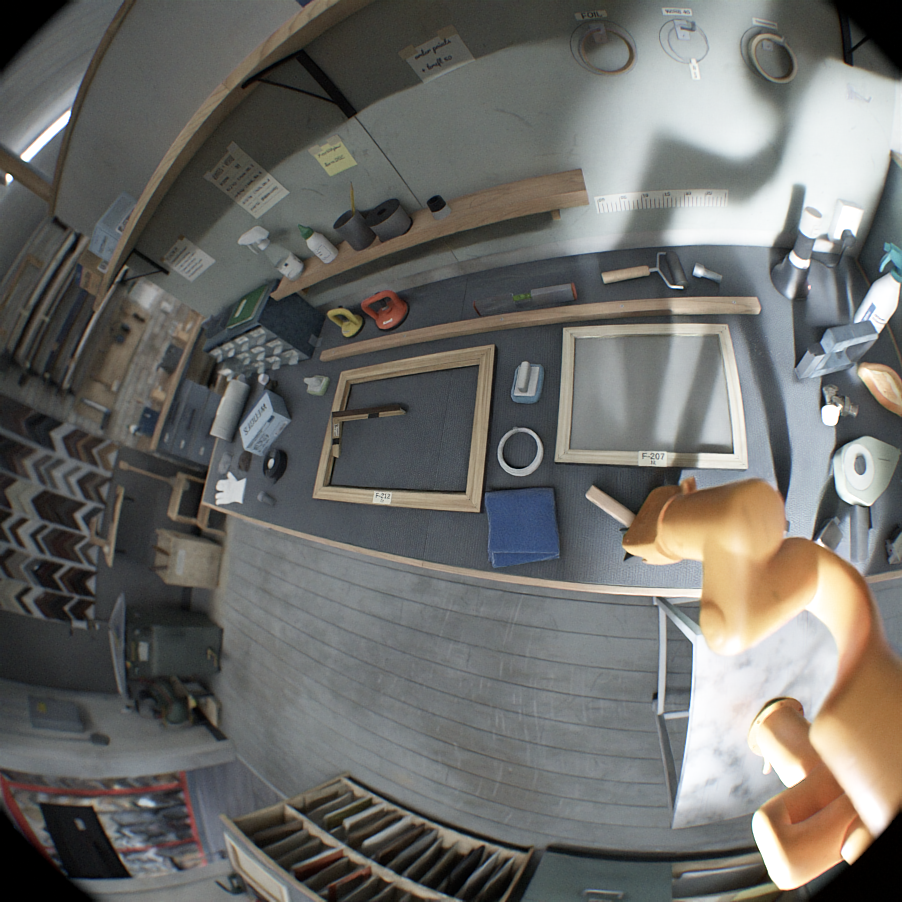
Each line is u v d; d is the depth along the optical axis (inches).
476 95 15.91
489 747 46.69
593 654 46.22
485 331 31.14
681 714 30.87
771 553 7.69
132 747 43.84
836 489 13.63
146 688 67.76
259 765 64.69
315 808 42.99
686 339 21.95
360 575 70.80
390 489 30.04
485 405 27.84
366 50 12.55
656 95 12.42
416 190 24.86
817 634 12.75
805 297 17.24
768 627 7.03
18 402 46.61
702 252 23.48
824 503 14.08
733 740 13.01
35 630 42.03
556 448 24.08
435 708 53.64
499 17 9.86
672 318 23.42
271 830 28.86
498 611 55.75
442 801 44.78
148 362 90.97
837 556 6.33
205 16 6.52
